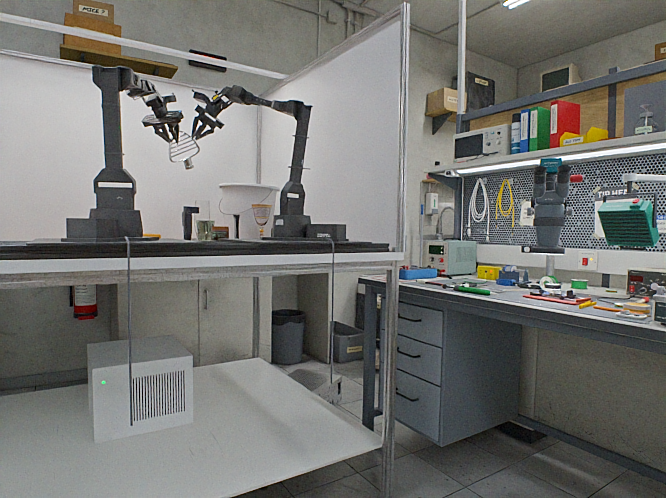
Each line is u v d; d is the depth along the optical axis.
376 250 1.390
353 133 1.678
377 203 1.557
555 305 1.190
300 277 3.429
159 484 1.216
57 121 1.909
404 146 1.420
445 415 1.581
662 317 0.932
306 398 1.882
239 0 3.096
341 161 1.752
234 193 1.950
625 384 1.585
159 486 1.206
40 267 0.879
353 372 2.913
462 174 2.095
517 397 1.826
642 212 1.228
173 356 1.587
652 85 1.326
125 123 2.067
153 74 2.694
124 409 1.483
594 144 1.381
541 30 3.948
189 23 2.915
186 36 2.909
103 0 2.622
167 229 2.203
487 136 1.832
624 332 0.971
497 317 1.317
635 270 1.356
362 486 1.599
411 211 4.111
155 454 1.381
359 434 1.553
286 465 1.337
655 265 1.429
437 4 3.549
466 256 2.002
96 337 2.703
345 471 1.700
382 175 1.531
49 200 1.909
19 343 2.478
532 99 1.814
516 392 1.820
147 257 0.997
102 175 1.077
